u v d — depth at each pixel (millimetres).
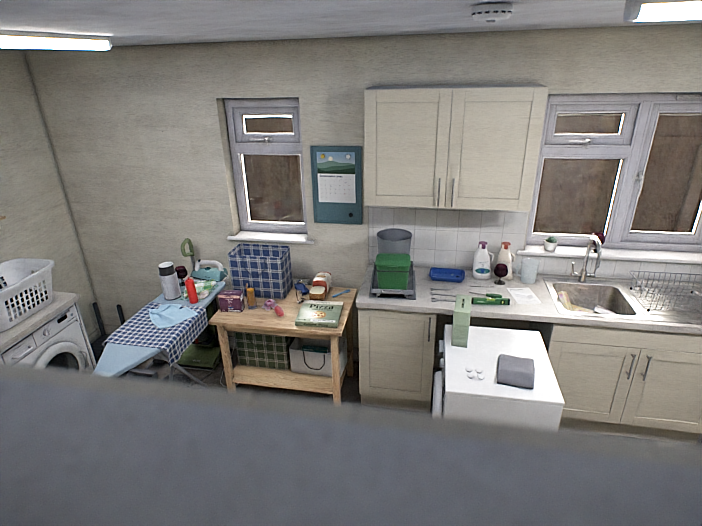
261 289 3180
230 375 3147
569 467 231
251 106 3177
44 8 1066
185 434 259
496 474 228
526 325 3315
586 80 2607
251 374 3223
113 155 3418
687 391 2657
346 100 2917
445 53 2694
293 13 1336
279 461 240
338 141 3036
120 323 4109
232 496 221
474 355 2385
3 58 3071
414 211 3121
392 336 2908
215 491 224
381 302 2809
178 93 3120
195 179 3364
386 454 242
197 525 208
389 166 2723
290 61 2888
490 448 244
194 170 3336
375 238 3261
